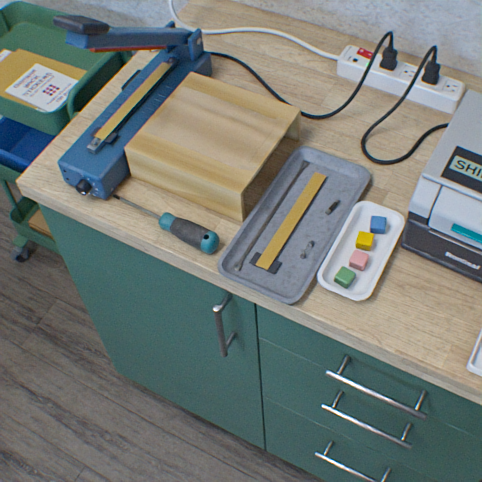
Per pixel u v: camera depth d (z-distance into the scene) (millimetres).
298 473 1709
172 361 1484
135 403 1845
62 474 1735
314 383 1180
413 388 1008
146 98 1144
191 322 1255
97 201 1094
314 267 980
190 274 1102
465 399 952
